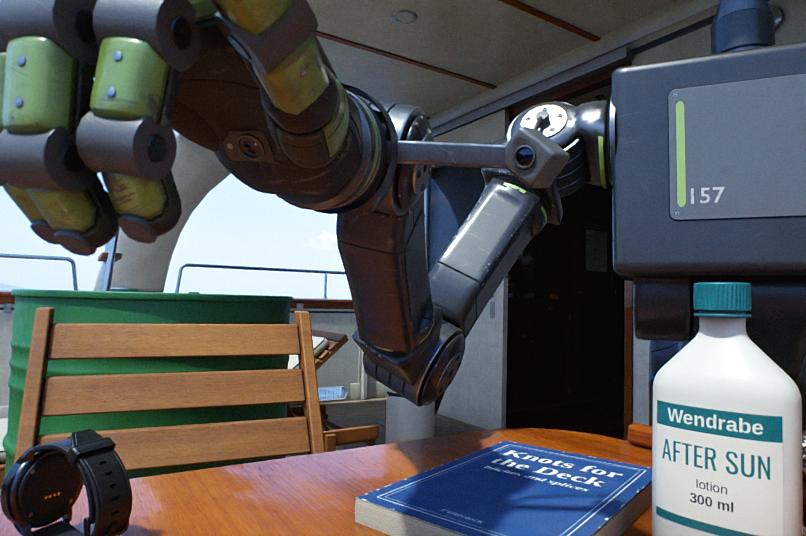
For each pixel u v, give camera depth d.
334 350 2.417
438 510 0.330
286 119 0.151
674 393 0.306
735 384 0.285
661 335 0.625
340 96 0.167
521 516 0.322
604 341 4.471
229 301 1.045
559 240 4.425
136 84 0.108
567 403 4.191
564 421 4.007
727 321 0.302
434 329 0.492
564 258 4.371
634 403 2.229
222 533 0.325
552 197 0.620
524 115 0.665
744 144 0.539
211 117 0.199
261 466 0.458
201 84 0.180
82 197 0.119
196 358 1.003
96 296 0.947
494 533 0.298
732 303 0.296
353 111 0.210
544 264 4.552
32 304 0.987
